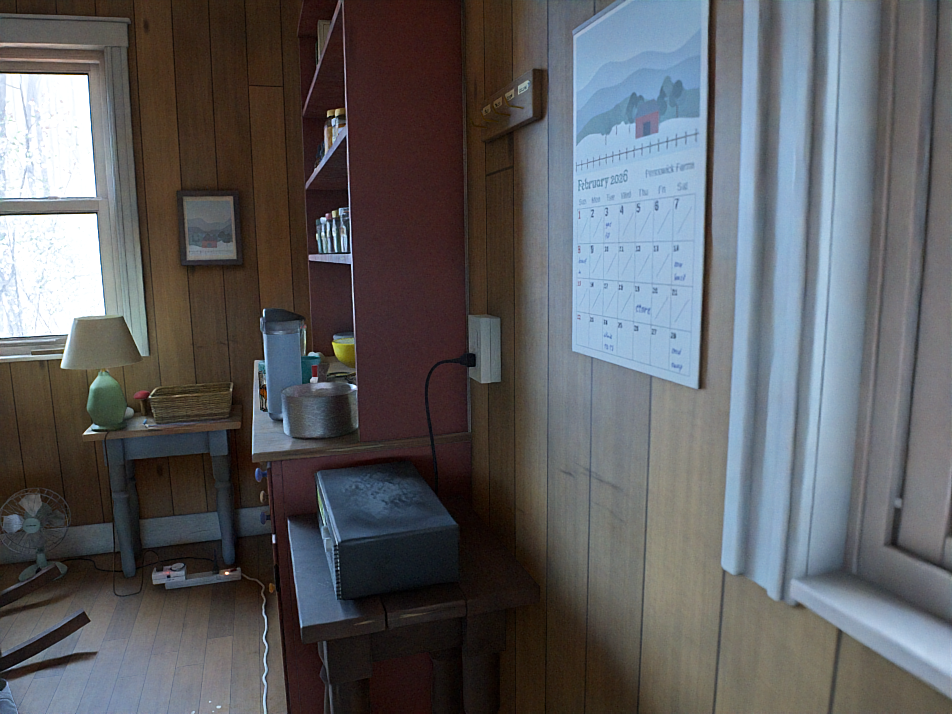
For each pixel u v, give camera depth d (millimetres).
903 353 496
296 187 2781
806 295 512
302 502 1323
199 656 2029
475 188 1286
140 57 2527
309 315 2876
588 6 818
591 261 849
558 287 959
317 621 922
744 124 550
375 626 940
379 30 1232
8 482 2605
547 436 1030
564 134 907
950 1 446
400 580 985
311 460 1316
